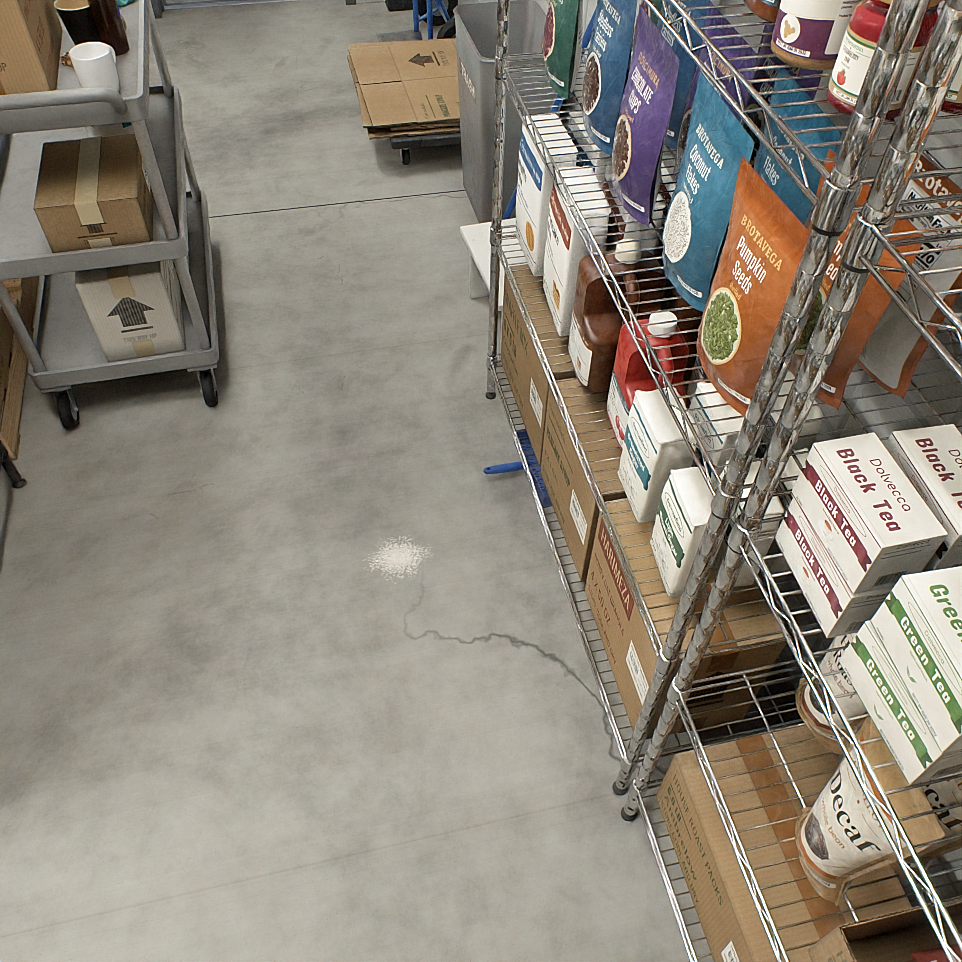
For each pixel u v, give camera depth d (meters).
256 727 1.867
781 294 0.987
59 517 2.218
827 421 1.654
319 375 2.578
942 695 0.743
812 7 0.825
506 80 1.749
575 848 1.720
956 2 0.572
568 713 1.904
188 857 1.693
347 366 2.606
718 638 1.491
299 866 1.687
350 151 3.401
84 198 1.978
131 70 1.932
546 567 2.152
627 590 1.600
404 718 1.888
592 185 1.685
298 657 1.977
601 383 1.718
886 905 1.329
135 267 2.180
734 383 1.108
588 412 1.704
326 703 1.906
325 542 2.186
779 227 0.984
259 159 3.348
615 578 1.666
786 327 0.847
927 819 0.905
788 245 0.971
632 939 1.617
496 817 1.756
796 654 0.936
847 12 0.823
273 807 1.758
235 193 3.193
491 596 2.094
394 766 1.819
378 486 2.308
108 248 2.046
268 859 1.694
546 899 1.658
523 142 1.884
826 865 1.086
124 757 1.818
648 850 1.721
